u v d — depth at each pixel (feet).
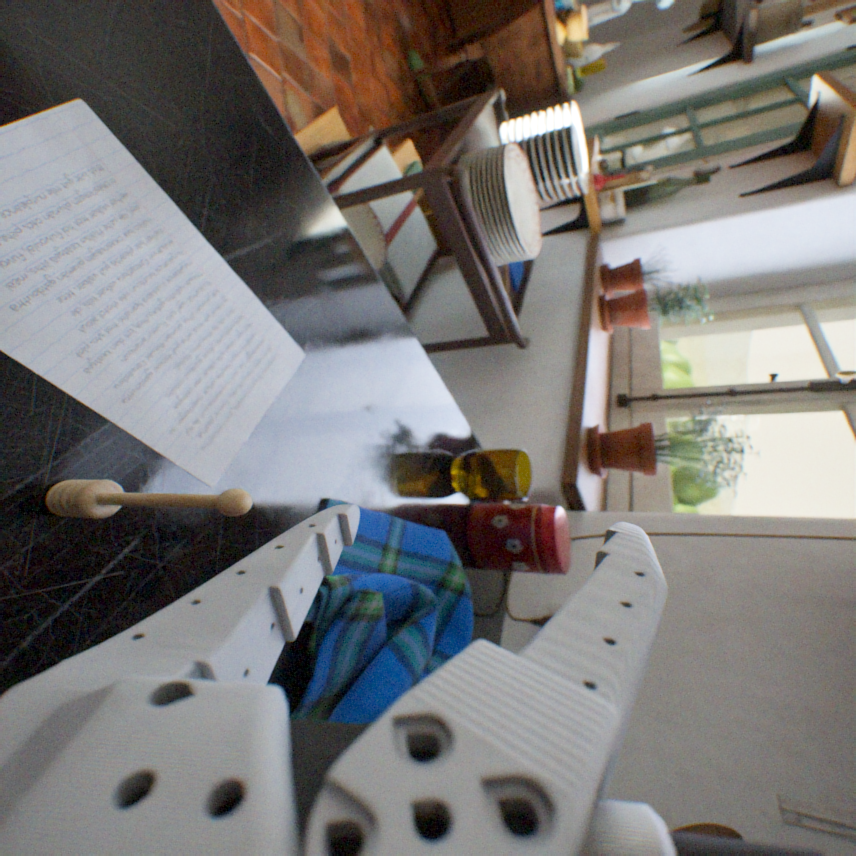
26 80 0.745
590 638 0.239
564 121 3.612
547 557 2.038
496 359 3.877
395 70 8.392
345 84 6.940
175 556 0.907
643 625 0.249
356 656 1.264
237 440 1.057
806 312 4.450
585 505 2.837
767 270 4.680
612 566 0.296
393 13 8.521
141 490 0.858
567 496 2.784
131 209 0.876
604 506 3.542
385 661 1.260
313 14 6.381
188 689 0.182
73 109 0.800
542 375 3.546
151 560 0.865
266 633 0.282
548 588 2.571
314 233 1.349
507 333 3.631
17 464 0.697
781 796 1.751
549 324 3.992
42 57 0.768
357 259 1.535
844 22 7.207
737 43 7.478
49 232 0.754
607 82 9.389
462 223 2.959
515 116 9.850
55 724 0.178
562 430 3.094
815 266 4.550
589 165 4.646
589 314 3.759
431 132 9.622
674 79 8.018
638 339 4.897
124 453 0.836
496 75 8.014
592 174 4.518
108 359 0.821
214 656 0.230
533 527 2.035
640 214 4.893
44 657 0.710
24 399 0.710
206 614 0.263
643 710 2.063
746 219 4.324
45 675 0.212
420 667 1.290
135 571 0.838
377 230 3.778
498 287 3.062
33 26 0.761
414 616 1.424
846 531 2.275
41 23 0.771
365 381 1.527
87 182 0.811
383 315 1.654
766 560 2.304
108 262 0.831
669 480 3.611
